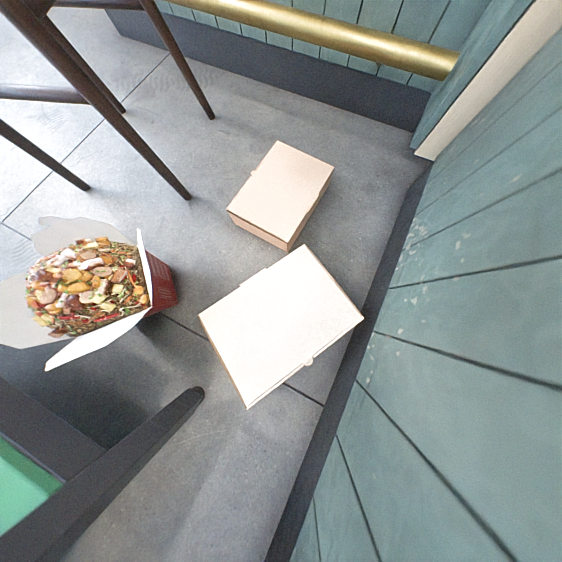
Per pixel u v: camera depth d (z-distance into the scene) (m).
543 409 0.092
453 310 0.170
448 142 0.360
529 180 0.158
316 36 0.352
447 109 0.319
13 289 0.278
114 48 0.664
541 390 0.096
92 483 0.170
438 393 0.147
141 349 0.394
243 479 0.334
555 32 0.215
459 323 0.158
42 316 0.268
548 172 0.145
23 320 0.272
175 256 0.449
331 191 0.491
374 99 0.507
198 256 0.448
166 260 0.447
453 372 0.144
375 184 0.495
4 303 0.265
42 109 0.588
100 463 0.186
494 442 0.104
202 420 0.359
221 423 0.357
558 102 0.166
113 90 0.606
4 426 0.179
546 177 0.147
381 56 0.337
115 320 0.309
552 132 0.158
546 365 0.098
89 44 0.672
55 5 0.354
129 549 0.311
